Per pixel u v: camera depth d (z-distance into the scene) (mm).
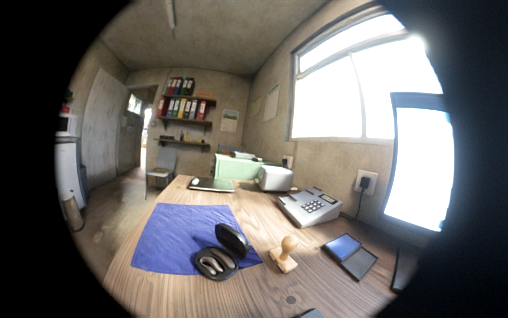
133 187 1265
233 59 1440
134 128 1901
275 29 750
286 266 139
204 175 1976
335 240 196
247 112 2050
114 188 907
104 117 682
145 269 62
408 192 72
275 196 537
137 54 663
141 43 492
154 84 1351
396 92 87
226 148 1582
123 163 1568
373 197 256
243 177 794
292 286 100
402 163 97
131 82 1078
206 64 1543
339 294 52
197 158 1897
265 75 1395
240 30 809
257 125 1490
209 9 411
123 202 799
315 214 306
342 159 425
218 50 1195
